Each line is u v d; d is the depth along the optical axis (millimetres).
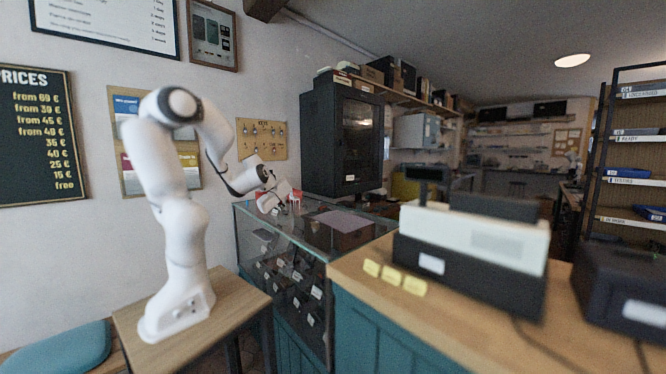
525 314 394
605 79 2782
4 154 717
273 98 1504
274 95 1506
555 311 414
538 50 2049
